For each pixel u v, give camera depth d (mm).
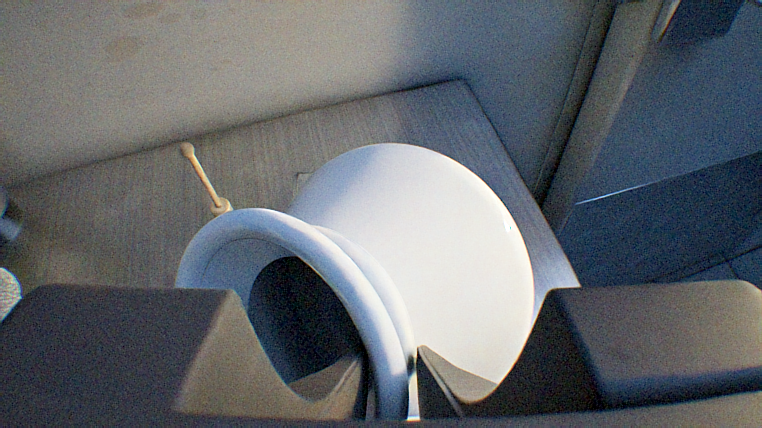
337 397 77
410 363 138
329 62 500
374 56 509
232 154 503
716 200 932
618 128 608
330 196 168
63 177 499
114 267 424
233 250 151
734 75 579
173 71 455
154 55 434
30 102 429
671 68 533
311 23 456
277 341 191
